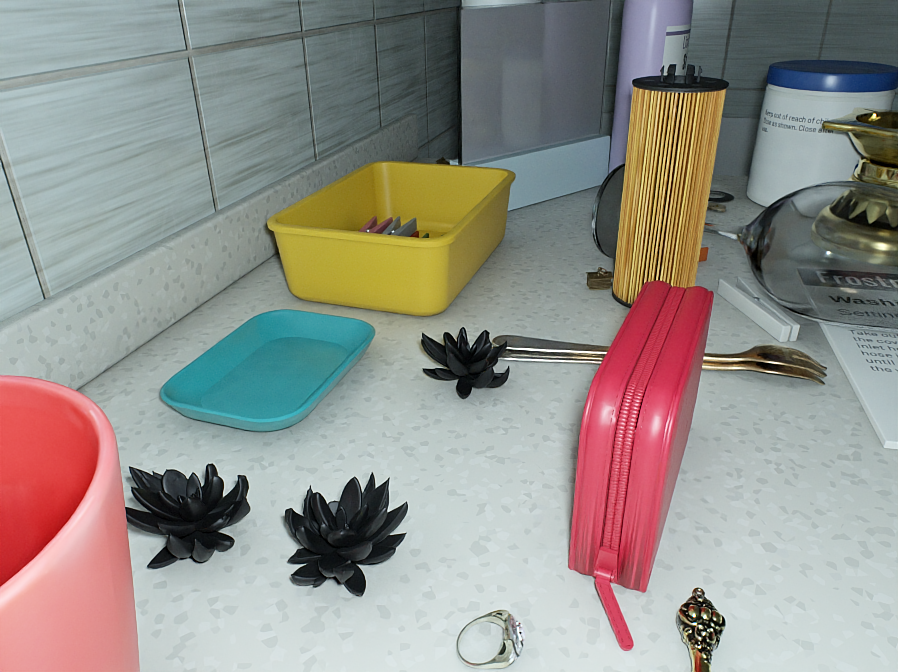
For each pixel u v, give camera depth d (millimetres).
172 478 262
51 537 202
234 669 217
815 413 336
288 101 551
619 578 241
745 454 308
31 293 344
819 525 268
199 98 447
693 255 424
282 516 278
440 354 351
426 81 847
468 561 255
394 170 571
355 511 251
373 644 224
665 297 281
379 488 256
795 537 263
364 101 685
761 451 310
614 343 245
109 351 382
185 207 447
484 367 341
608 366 230
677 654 219
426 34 827
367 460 309
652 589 242
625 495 226
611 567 238
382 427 331
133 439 326
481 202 465
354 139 674
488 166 591
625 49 611
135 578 250
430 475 299
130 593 172
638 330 252
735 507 278
